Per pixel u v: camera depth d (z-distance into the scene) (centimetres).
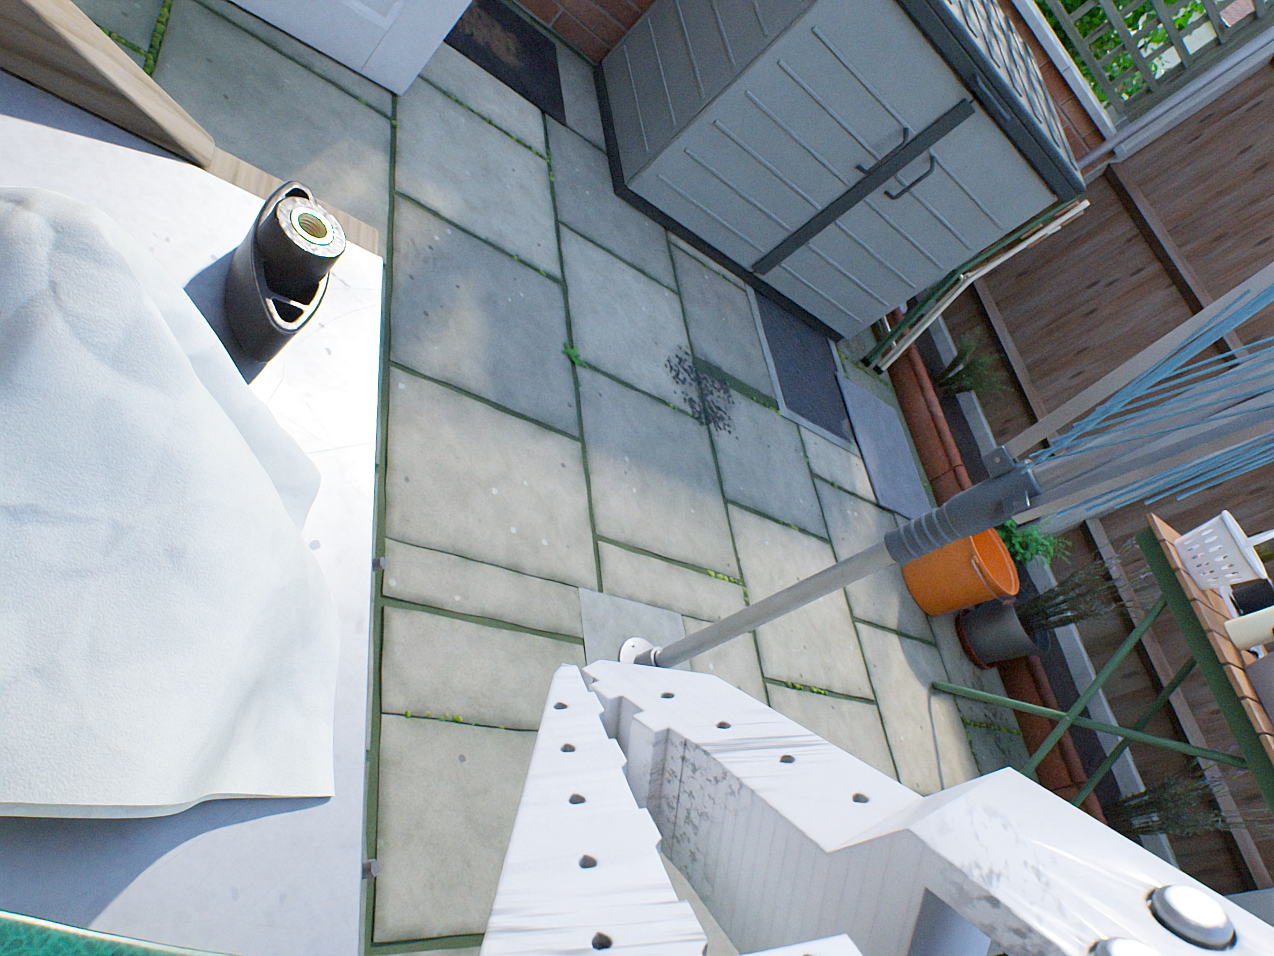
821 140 236.1
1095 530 309.8
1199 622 189.7
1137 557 299.8
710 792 10.2
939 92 227.8
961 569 246.2
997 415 354.0
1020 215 270.4
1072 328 341.1
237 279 23.6
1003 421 351.6
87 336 15.0
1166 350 102.5
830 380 295.6
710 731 10.7
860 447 283.2
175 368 16.1
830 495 251.7
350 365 26.7
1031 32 291.1
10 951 13.0
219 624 16.3
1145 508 302.1
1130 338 322.8
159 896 16.6
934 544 121.3
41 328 14.8
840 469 265.6
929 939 7.9
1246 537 200.3
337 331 27.0
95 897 15.9
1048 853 7.4
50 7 22.3
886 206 259.9
